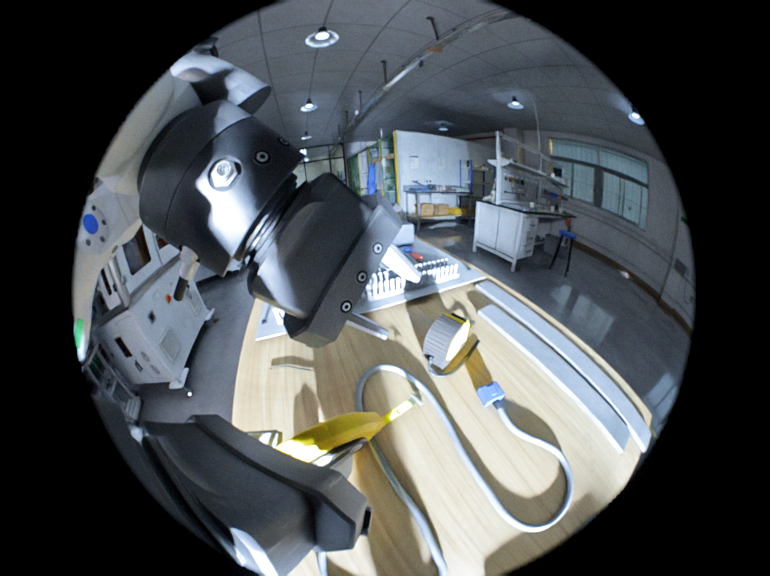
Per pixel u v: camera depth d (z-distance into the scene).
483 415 0.197
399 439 0.186
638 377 0.471
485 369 0.258
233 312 1.806
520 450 0.140
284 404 0.225
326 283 0.114
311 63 1.135
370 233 0.121
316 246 0.104
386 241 0.130
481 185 4.491
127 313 0.447
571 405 0.160
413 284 0.431
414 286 0.435
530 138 3.312
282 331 0.341
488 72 1.225
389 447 0.178
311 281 0.108
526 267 2.286
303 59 0.990
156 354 0.655
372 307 0.392
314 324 0.113
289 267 0.098
